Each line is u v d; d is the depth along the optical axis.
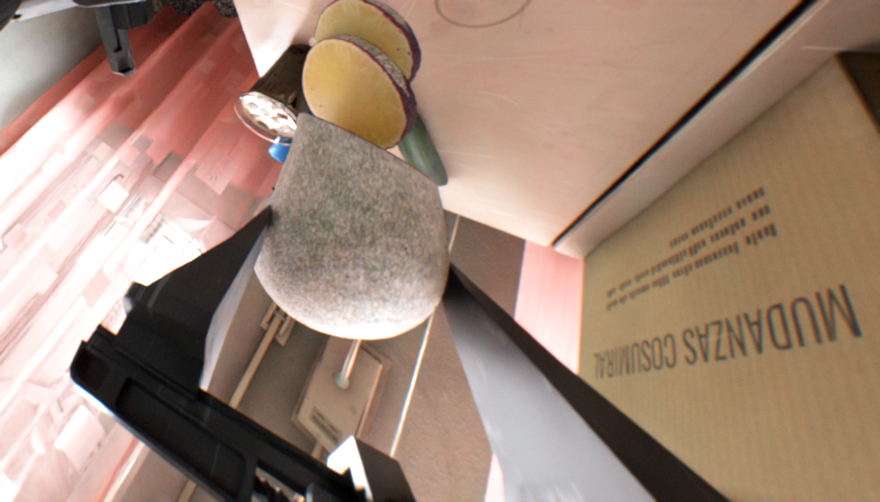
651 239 0.230
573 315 0.348
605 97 0.216
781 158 0.151
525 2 0.210
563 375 0.070
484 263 0.543
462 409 0.436
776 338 0.133
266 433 0.073
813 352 0.118
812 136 0.140
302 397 0.522
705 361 0.162
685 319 0.182
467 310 0.096
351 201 0.102
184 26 1.429
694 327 0.174
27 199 1.030
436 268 0.094
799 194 0.139
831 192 0.127
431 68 0.295
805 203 0.136
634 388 0.205
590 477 0.057
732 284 0.160
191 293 0.084
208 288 0.087
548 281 0.385
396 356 0.509
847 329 0.110
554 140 0.263
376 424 0.464
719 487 0.136
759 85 0.163
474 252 0.561
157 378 0.082
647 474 0.051
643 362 0.204
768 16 0.146
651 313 0.209
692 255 0.190
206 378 0.095
